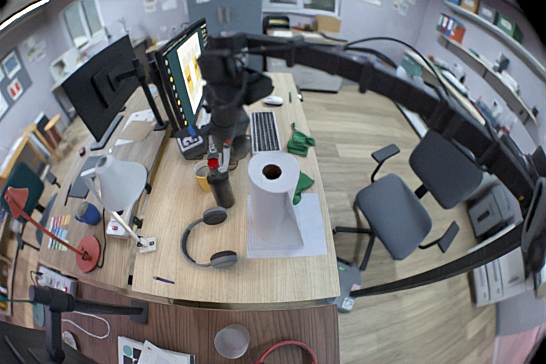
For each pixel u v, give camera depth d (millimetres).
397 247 835
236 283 552
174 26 1946
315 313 482
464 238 1250
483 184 1128
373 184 1054
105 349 366
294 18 1986
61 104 1984
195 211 681
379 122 2102
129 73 616
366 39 208
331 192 1561
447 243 629
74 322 389
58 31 1156
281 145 849
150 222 655
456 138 177
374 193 1005
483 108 967
